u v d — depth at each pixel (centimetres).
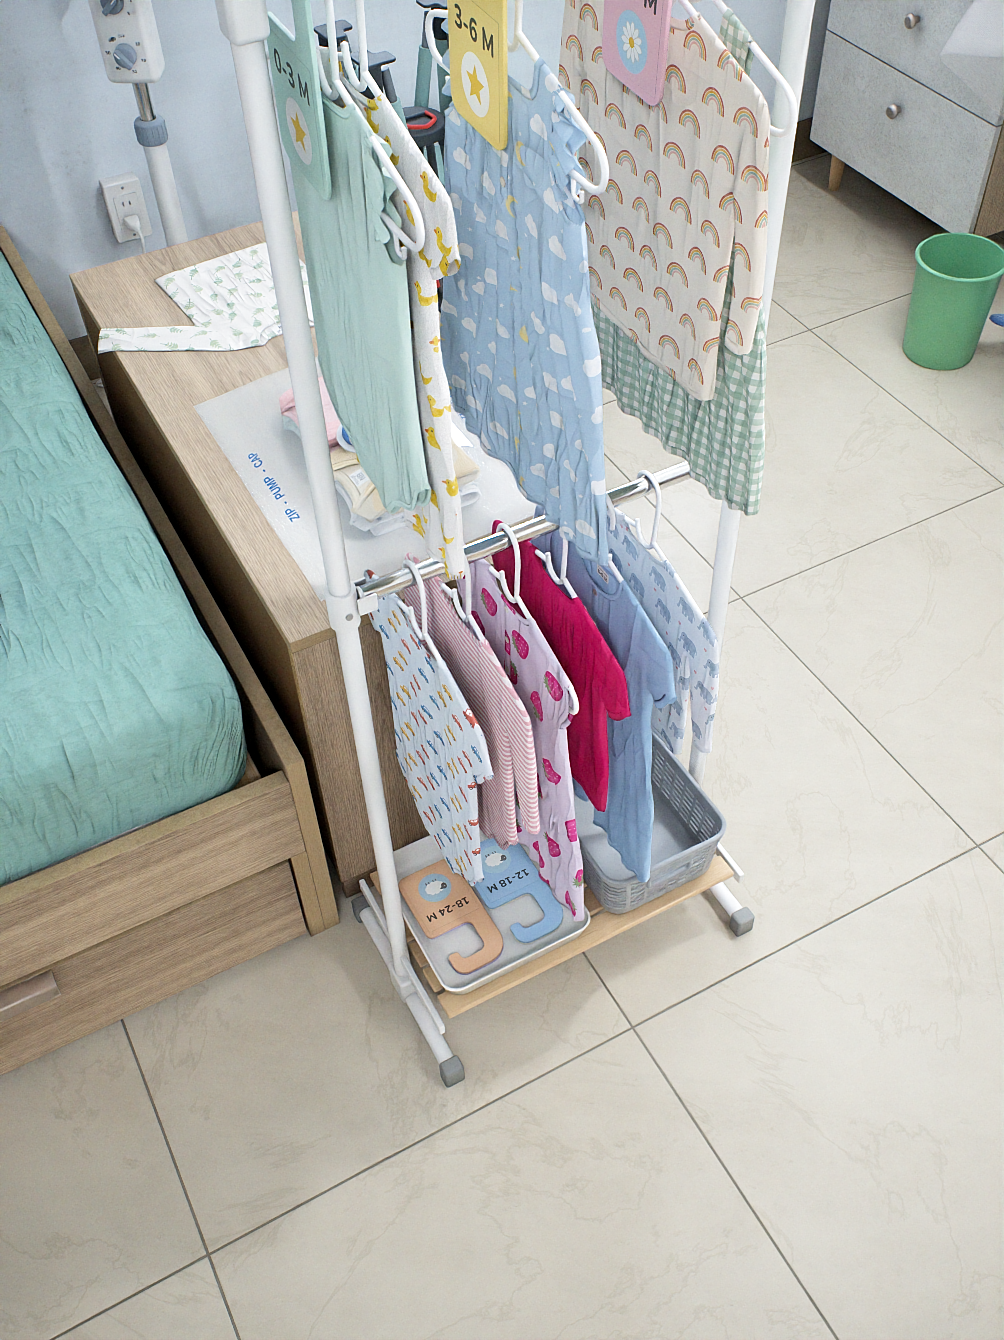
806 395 270.4
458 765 138.5
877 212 317.6
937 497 248.4
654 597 144.2
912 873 193.1
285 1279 157.6
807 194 324.2
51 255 259.1
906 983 181.3
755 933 187.0
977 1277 156.0
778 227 119.8
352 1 255.2
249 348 190.8
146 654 157.5
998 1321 152.8
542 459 119.0
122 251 265.5
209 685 155.4
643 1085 172.4
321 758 167.8
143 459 211.0
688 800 179.8
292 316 101.3
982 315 266.0
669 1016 178.8
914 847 196.1
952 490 249.6
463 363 126.7
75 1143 169.3
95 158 251.1
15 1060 173.0
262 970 185.0
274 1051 176.9
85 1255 160.1
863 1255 157.9
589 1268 157.5
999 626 225.8
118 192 253.7
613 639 144.1
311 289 111.4
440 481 107.3
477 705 141.9
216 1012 180.9
